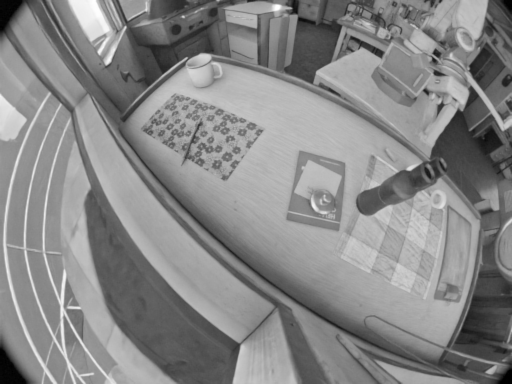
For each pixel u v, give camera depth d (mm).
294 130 429
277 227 352
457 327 203
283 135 423
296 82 475
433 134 190
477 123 1498
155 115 450
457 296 257
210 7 876
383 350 235
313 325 196
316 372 62
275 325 131
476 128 1628
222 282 175
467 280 271
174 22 760
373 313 283
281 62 1328
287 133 425
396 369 115
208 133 423
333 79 516
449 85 125
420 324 253
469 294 241
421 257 319
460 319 214
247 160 399
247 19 905
